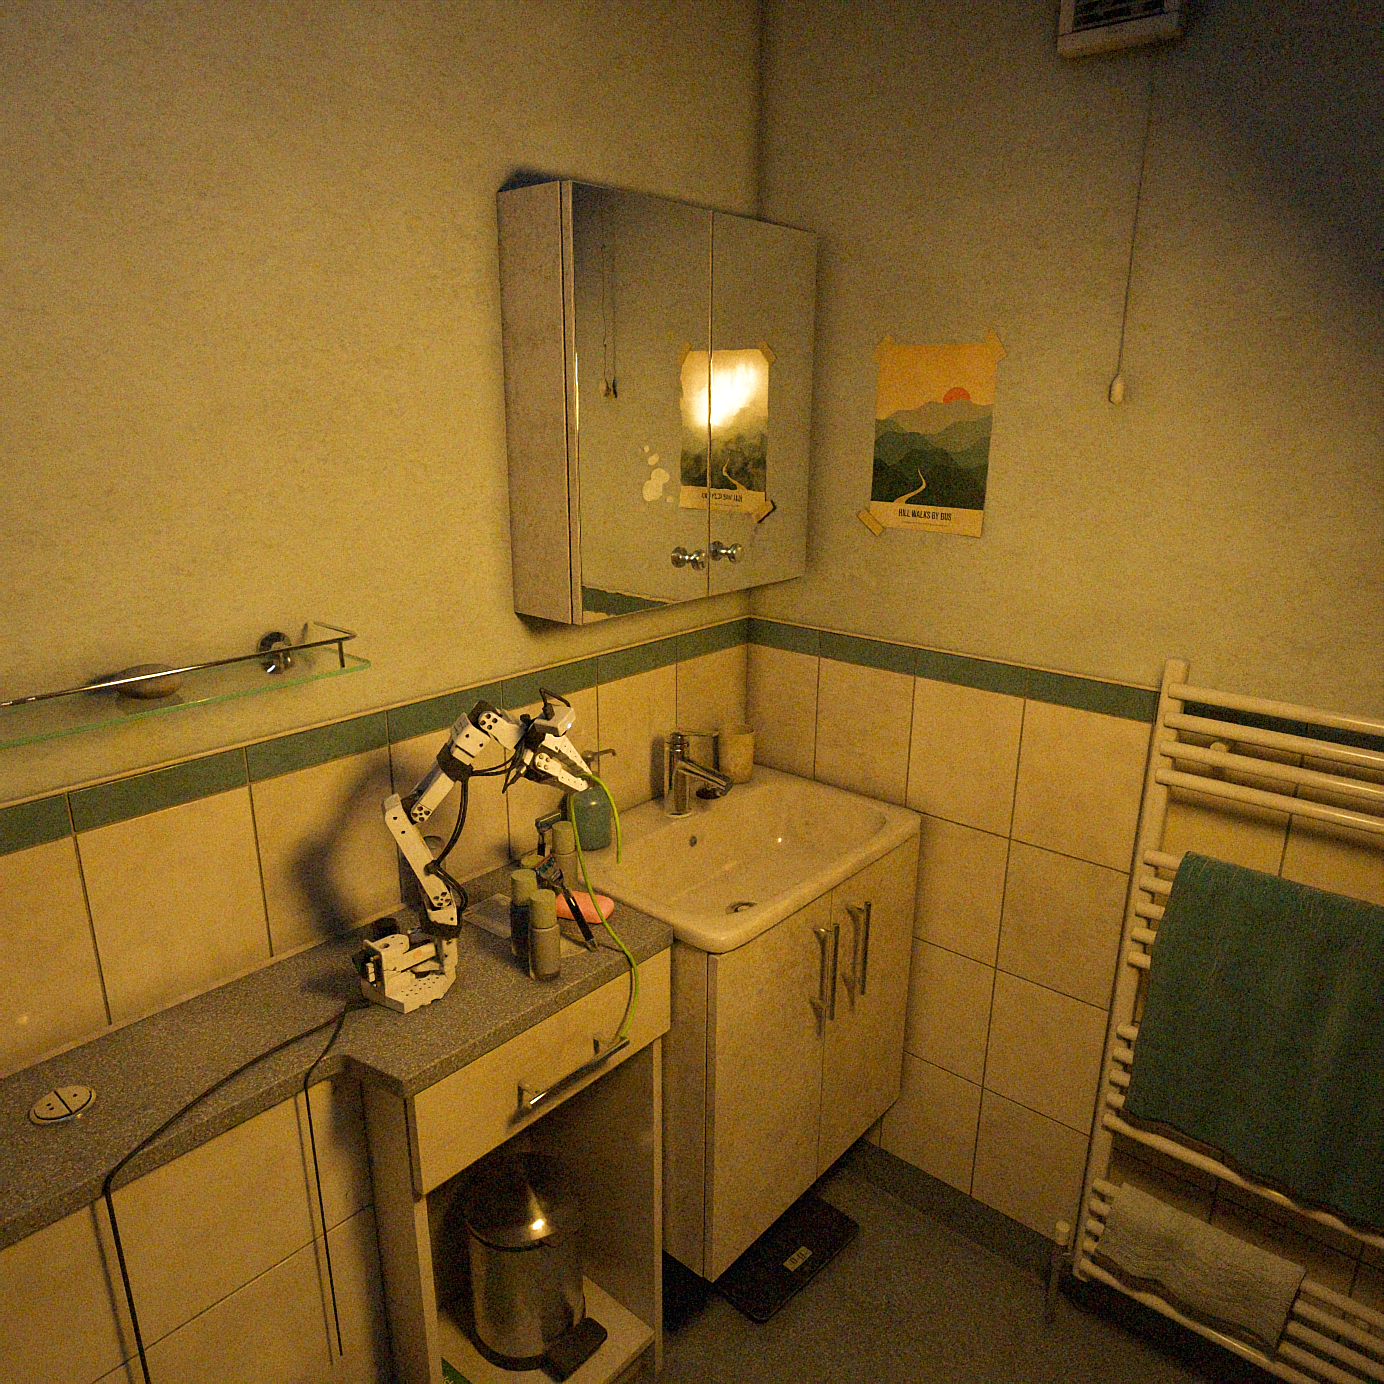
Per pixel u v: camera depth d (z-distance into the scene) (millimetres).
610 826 1636
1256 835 1428
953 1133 1896
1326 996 1311
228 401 1134
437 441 1353
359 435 1265
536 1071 1250
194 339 1093
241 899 1258
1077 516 1504
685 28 1545
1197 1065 1436
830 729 1885
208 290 1094
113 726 1107
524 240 1330
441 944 1232
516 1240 1475
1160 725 1399
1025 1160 1802
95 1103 1040
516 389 1403
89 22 961
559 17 1368
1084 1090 1695
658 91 1529
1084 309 1434
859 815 1829
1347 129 1191
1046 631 1574
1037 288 1471
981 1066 1822
